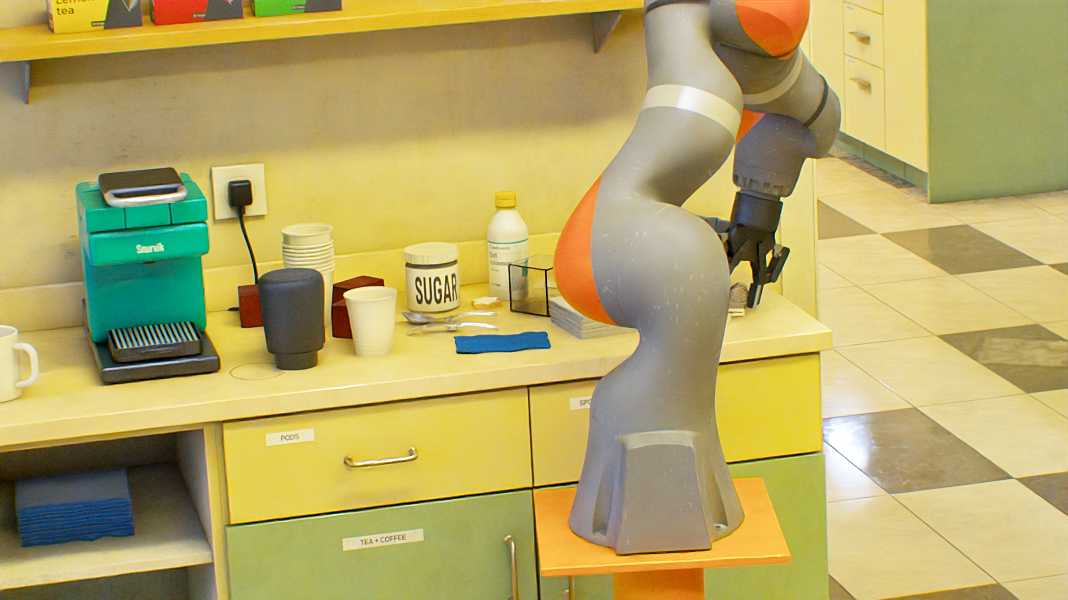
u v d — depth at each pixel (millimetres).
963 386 6802
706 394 3552
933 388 6798
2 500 4143
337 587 3875
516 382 3860
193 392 3806
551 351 3925
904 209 8830
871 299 7702
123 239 3821
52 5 3977
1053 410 6562
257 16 4061
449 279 4170
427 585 3908
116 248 3822
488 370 3846
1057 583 5408
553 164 4355
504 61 4297
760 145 4005
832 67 9680
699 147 3563
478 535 3910
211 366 3889
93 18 4000
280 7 4065
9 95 4119
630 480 3490
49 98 4134
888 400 6715
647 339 3510
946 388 6792
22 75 4104
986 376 6879
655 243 3473
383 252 4301
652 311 3485
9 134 4132
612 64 4341
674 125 3559
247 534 3824
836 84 9658
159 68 4165
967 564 5541
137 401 3775
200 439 3860
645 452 3482
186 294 3995
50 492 3975
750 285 4098
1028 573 5472
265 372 3891
